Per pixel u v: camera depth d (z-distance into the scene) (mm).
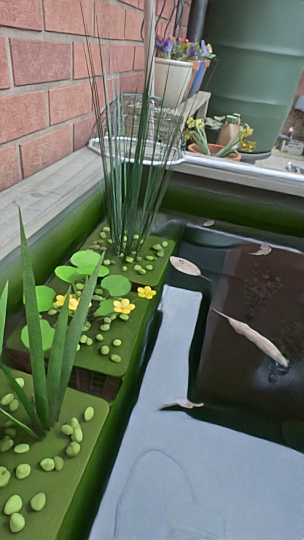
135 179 516
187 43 1216
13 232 449
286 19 1558
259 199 858
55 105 670
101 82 851
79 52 709
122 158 752
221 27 1652
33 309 275
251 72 1667
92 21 740
